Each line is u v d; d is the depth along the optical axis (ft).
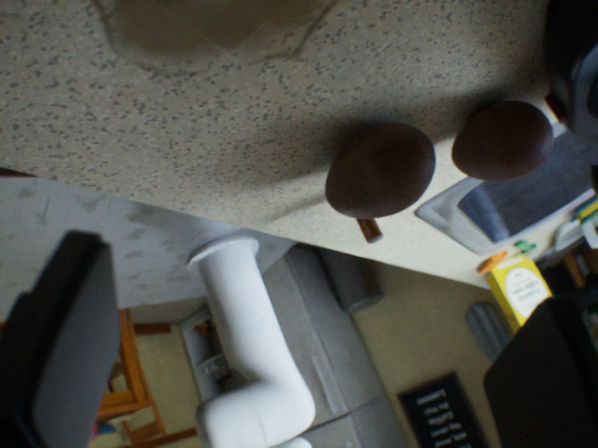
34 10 0.395
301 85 0.721
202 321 11.796
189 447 10.158
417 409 9.290
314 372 8.370
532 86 1.028
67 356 0.195
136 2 0.470
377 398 9.281
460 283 9.279
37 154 0.619
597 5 0.631
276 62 0.653
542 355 0.263
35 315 0.183
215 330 12.554
